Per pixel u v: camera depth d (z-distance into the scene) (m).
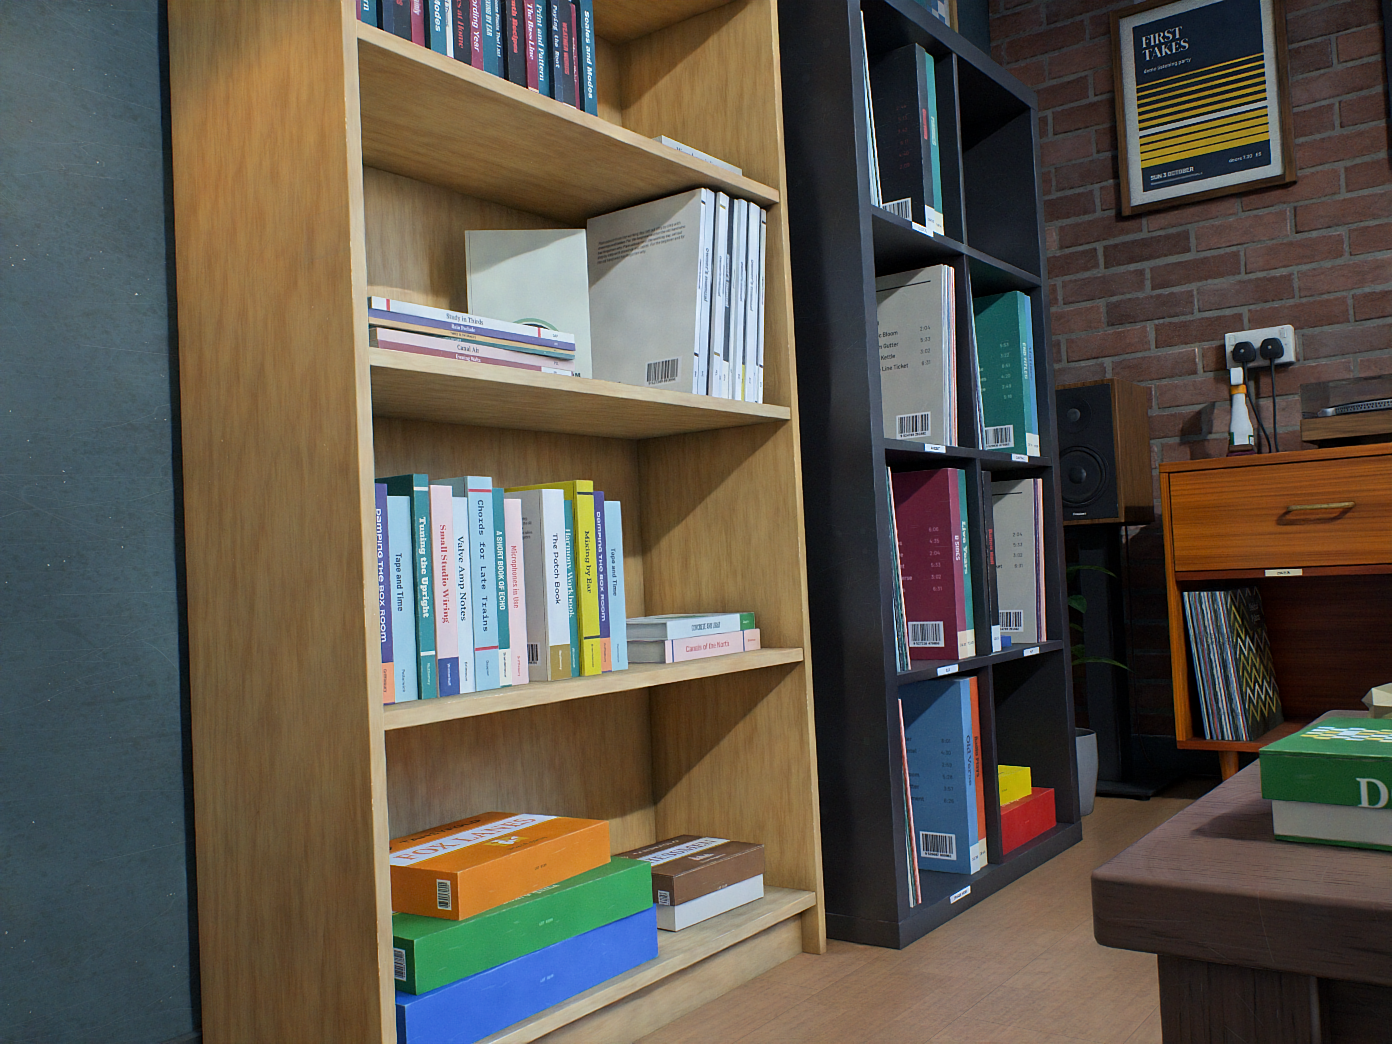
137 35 1.351
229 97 1.288
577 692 1.390
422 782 1.574
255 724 1.259
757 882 1.743
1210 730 2.622
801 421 1.870
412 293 1.611
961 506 2.089
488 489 1.369
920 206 2.033
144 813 1.304
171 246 1.369
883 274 2.208
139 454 1.324
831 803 1.838
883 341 2.134
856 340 1.814
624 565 1.924
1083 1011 1.500
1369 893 0.450
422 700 1.267
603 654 1.505
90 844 1.256
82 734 1.256
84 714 1.259
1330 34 2.859
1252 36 2.945
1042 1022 1.471
